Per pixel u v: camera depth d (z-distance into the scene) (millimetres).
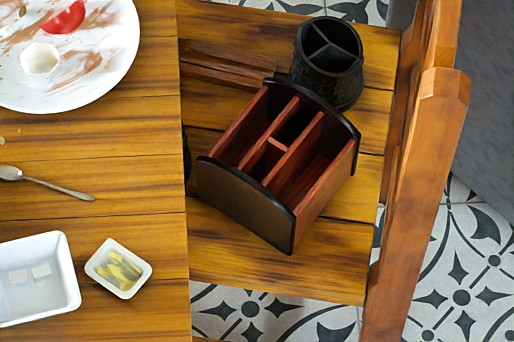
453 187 2384
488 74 2092
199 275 1827
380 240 2336
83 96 1549
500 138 2184
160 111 1565
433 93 1381
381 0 2553
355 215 1854
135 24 1590
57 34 1597
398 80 2031
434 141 1455
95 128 1553
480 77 2114
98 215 1505
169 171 1531
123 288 1465
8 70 1575
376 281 1782
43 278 1459
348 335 2258
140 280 1459
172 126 1556
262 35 1978
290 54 1965
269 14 1994
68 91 1557
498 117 2149
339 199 1864
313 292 1817
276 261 1822
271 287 1824
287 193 1856
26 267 1470
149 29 1613
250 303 2280
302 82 1883
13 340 1439
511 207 2299
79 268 1477
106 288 1467
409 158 1494
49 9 1614
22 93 1554
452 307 2284
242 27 1983
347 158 1814
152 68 1590
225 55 1941
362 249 1832
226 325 2262
